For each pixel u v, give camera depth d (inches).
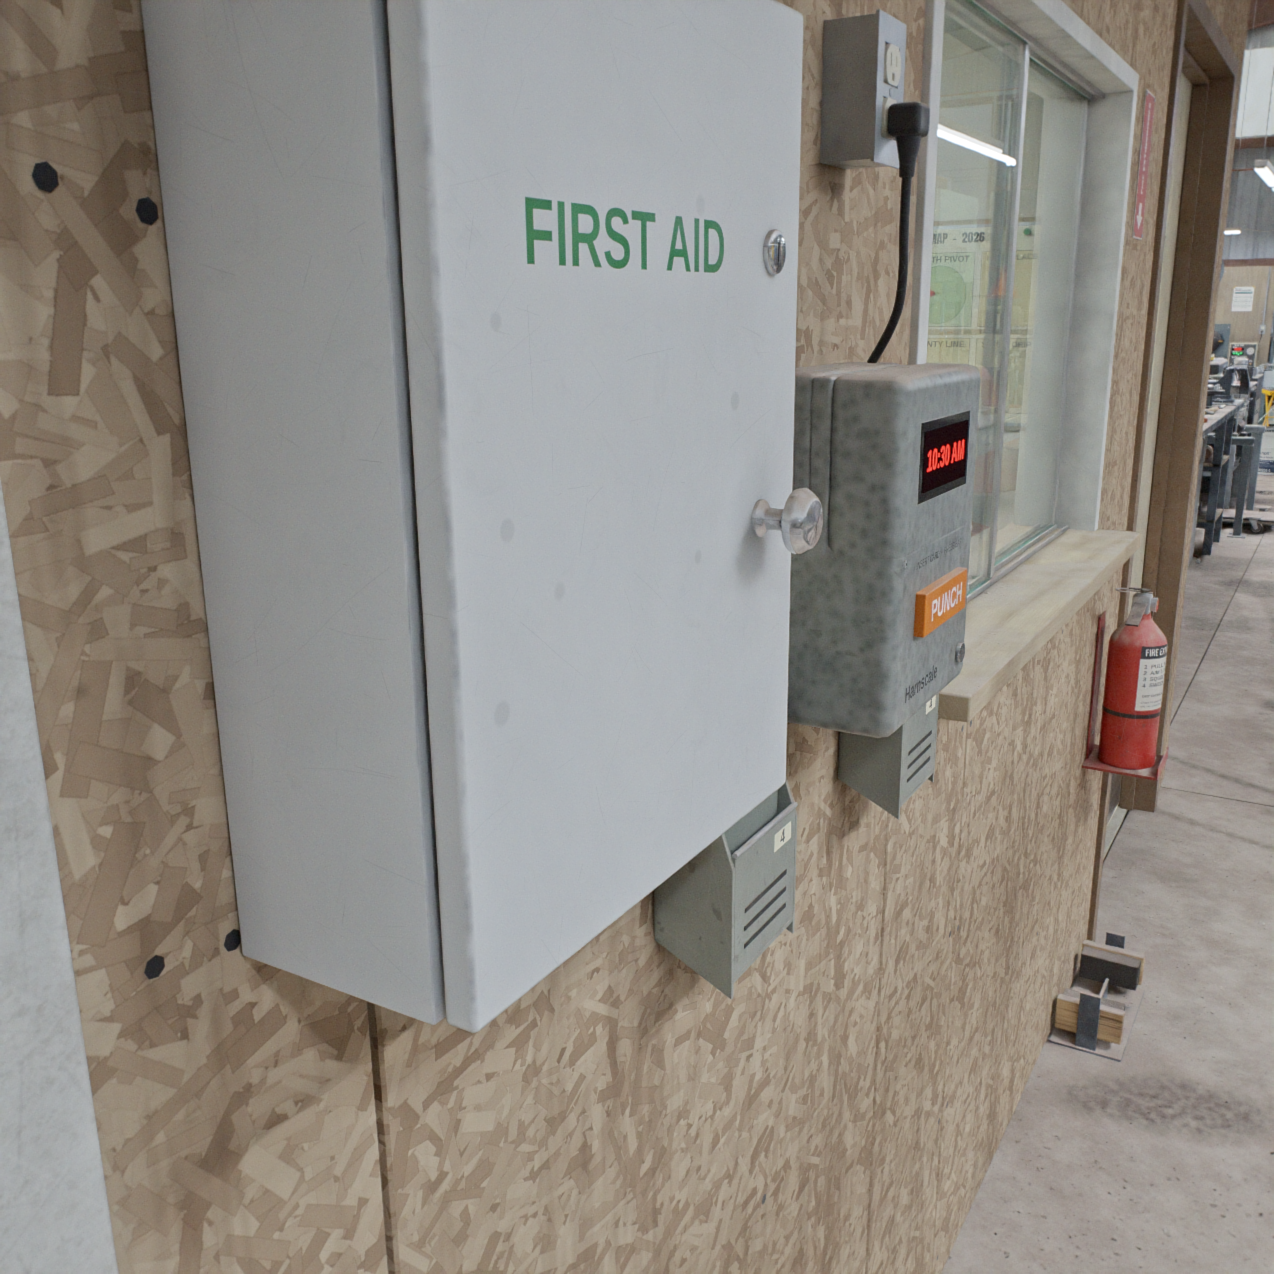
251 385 17.63
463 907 17.93
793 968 44.96
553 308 17.81
